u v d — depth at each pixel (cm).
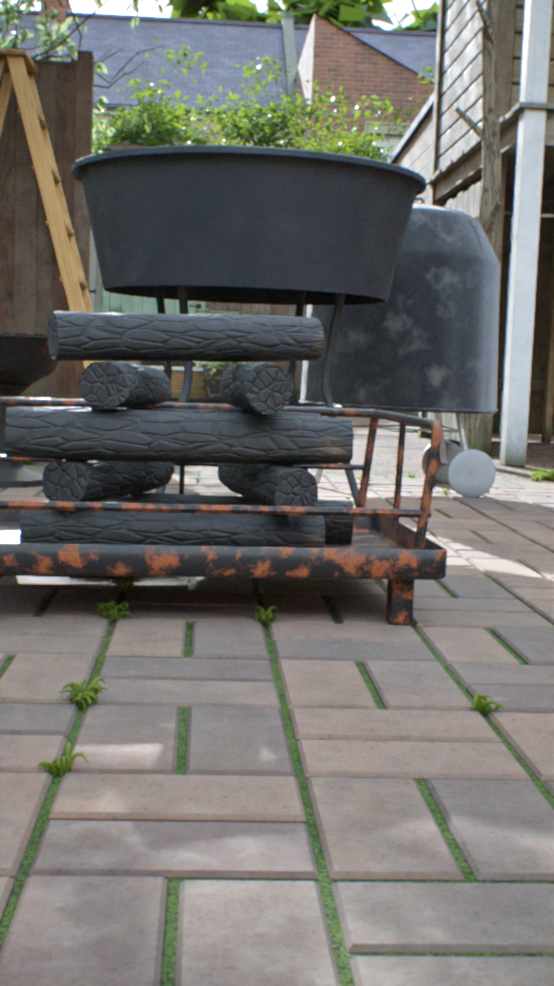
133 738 119.8
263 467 185.4
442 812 103.4
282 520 183.2
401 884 87.9
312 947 77.9
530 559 248.3
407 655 159.1
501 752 119.4
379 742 121.1
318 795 105.5
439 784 109.5
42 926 78.9
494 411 380.7
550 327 692.7
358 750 118.3
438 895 86.3
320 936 79.4
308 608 188.0
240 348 189.7
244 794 104.9
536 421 714.6
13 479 349.9
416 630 177.2
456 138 637.2
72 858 90.2
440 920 82.4
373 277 289.0
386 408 357.5
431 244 355.6
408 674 148.7
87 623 171.2
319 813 101.3
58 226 562.1
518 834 98.2
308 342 194.2
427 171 1041.0
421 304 355.2
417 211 359.9
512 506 346.8
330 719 128.4
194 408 213.7
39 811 100.4
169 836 95.1
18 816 98.1
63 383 625.0
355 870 89.9
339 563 172.7
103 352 180.9
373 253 285.7
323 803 103.6
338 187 271.7
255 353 191.2
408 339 355.6
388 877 89.6
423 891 86.9
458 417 372.2
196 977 73.5
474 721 129.6
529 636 173.1
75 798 102.4
